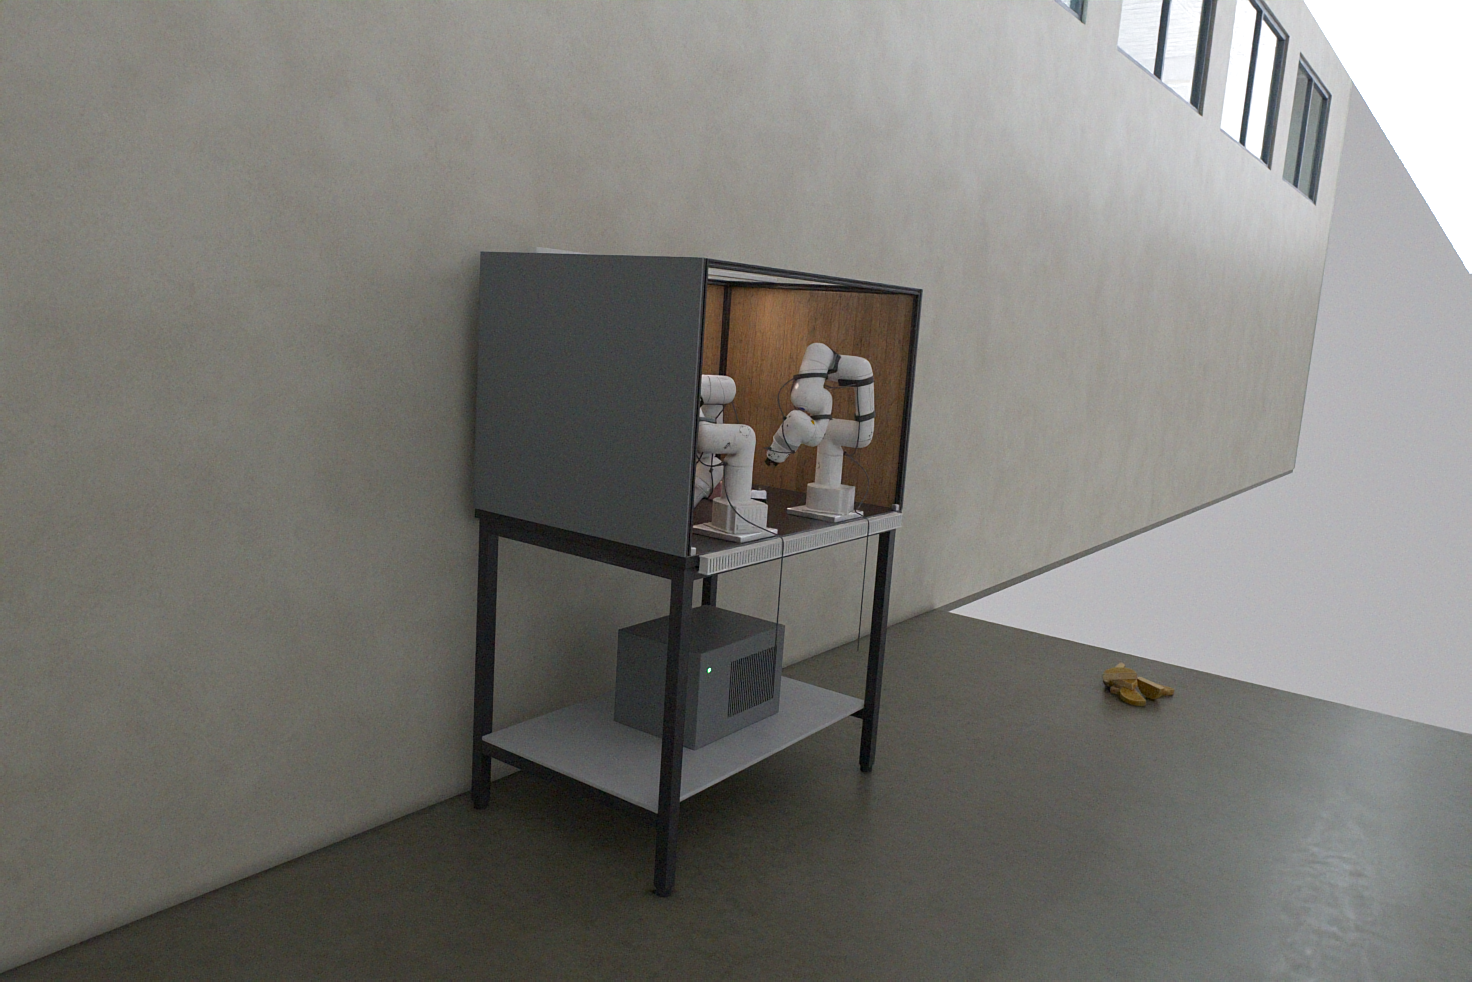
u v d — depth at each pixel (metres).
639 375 2.608
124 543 2.342
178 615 2.462
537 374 2.816
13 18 2.037
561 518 2.810
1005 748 3.896
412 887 2.706
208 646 2.531
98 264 2.219
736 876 2.868
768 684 3.379
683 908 2.695
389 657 2.955
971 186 5.419
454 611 3.117
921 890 2.862
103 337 2.247
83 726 2.329
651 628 3.273
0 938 2.257
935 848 3.101
